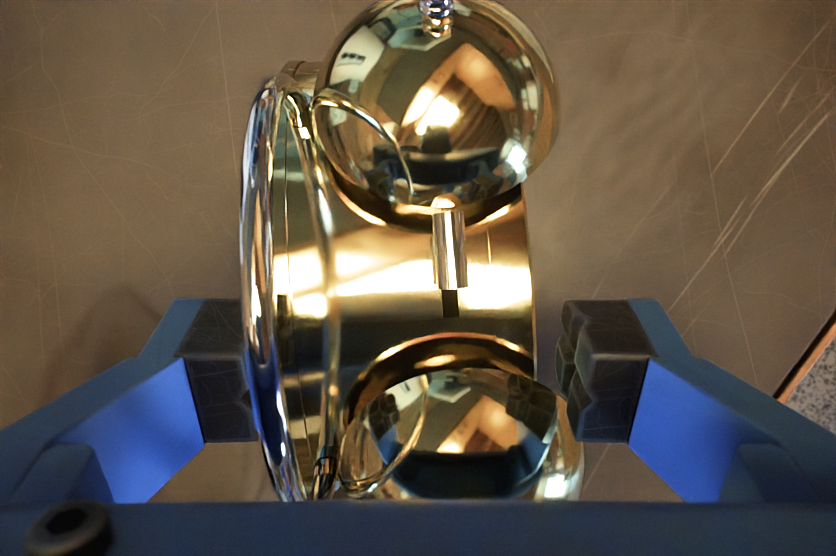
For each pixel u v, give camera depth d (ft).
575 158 0.749
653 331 0.301
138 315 0.747
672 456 0.288
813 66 0.750
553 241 0.751
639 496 0.757
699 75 0.749
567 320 0.328
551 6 0.746
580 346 0.303
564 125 0.749
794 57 0.750
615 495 0.757
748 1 0.748
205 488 0.750
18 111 0.742
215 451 0.749
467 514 0.180
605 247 0.752
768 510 0.183
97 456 0.256
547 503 0.186
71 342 0.747
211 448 0.749
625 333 0.300
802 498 0.213
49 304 0.746
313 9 0.743
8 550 0.169
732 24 0.749
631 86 0.749
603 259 0.752
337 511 0.181
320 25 0.744
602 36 0.747
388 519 0.178
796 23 0.749
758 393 0.261
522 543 0.170
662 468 0.297
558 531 0.174
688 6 0.748
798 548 0.170
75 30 0.741
